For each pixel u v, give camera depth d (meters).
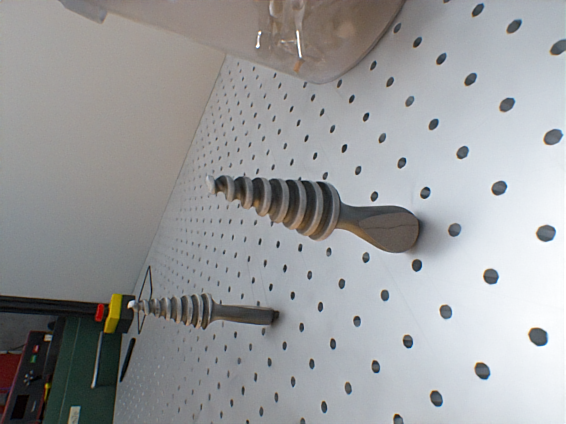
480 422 0.132
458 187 0.161
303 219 0.142
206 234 0.483
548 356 0.118
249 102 0.440
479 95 0.161
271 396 0.260
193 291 0.480
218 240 0.434
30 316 1.719
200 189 0.560
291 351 0.249
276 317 0.278
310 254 0.254
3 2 0.487
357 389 0.189
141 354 0.692
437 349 0.153
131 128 0.649
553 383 0.116
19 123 0.601
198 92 0.630
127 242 0.837
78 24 0.523
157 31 0.551
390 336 0.177
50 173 0.675
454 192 0.162
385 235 0.165
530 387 0.121
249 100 0.442
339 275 0.221
